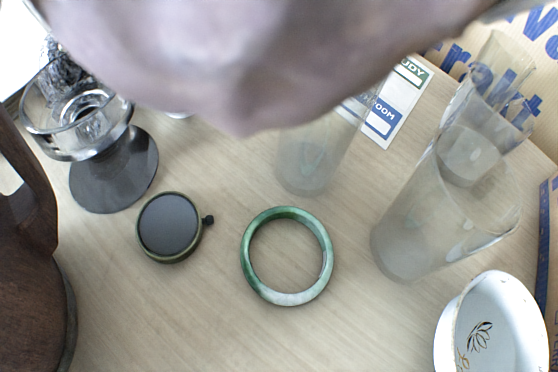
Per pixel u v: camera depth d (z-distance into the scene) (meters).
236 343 0.170
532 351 0.146
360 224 0.228
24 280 0.099
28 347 0.092
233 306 0.182
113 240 0.190
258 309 0.184
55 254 0.175
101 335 0.156
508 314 0.172
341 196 0.239
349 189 0.243
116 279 0.177
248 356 0.167
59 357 0.122
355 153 0.265
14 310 0.088
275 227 0.216
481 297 0.182
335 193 0.239
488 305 0.181
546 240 0.231
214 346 0.167
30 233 0.111
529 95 0.417
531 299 0.157
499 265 0.225
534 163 0.313
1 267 0.088
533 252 0.238
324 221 0.224
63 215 0.191
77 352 0.147
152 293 0.177
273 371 0.165
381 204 0.240
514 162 0.304
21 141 0.093
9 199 0.108
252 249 0.205
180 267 0.190
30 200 0.111
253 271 0.184
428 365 0.175
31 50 0.244
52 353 0.113
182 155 0.236
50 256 0.130
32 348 0.095
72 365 0.142
